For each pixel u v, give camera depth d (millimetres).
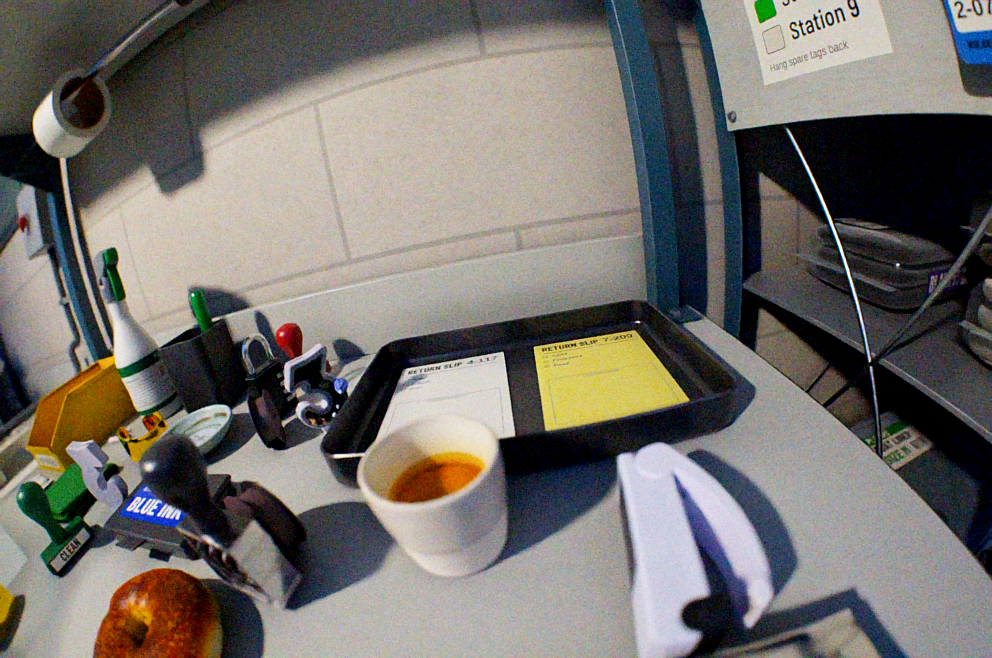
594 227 415
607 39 335
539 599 135
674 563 105
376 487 154
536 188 400
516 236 419
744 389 239
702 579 95
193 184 384
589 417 246
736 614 97
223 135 364
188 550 156
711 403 197
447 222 413
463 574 150
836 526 114
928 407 470
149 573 119
